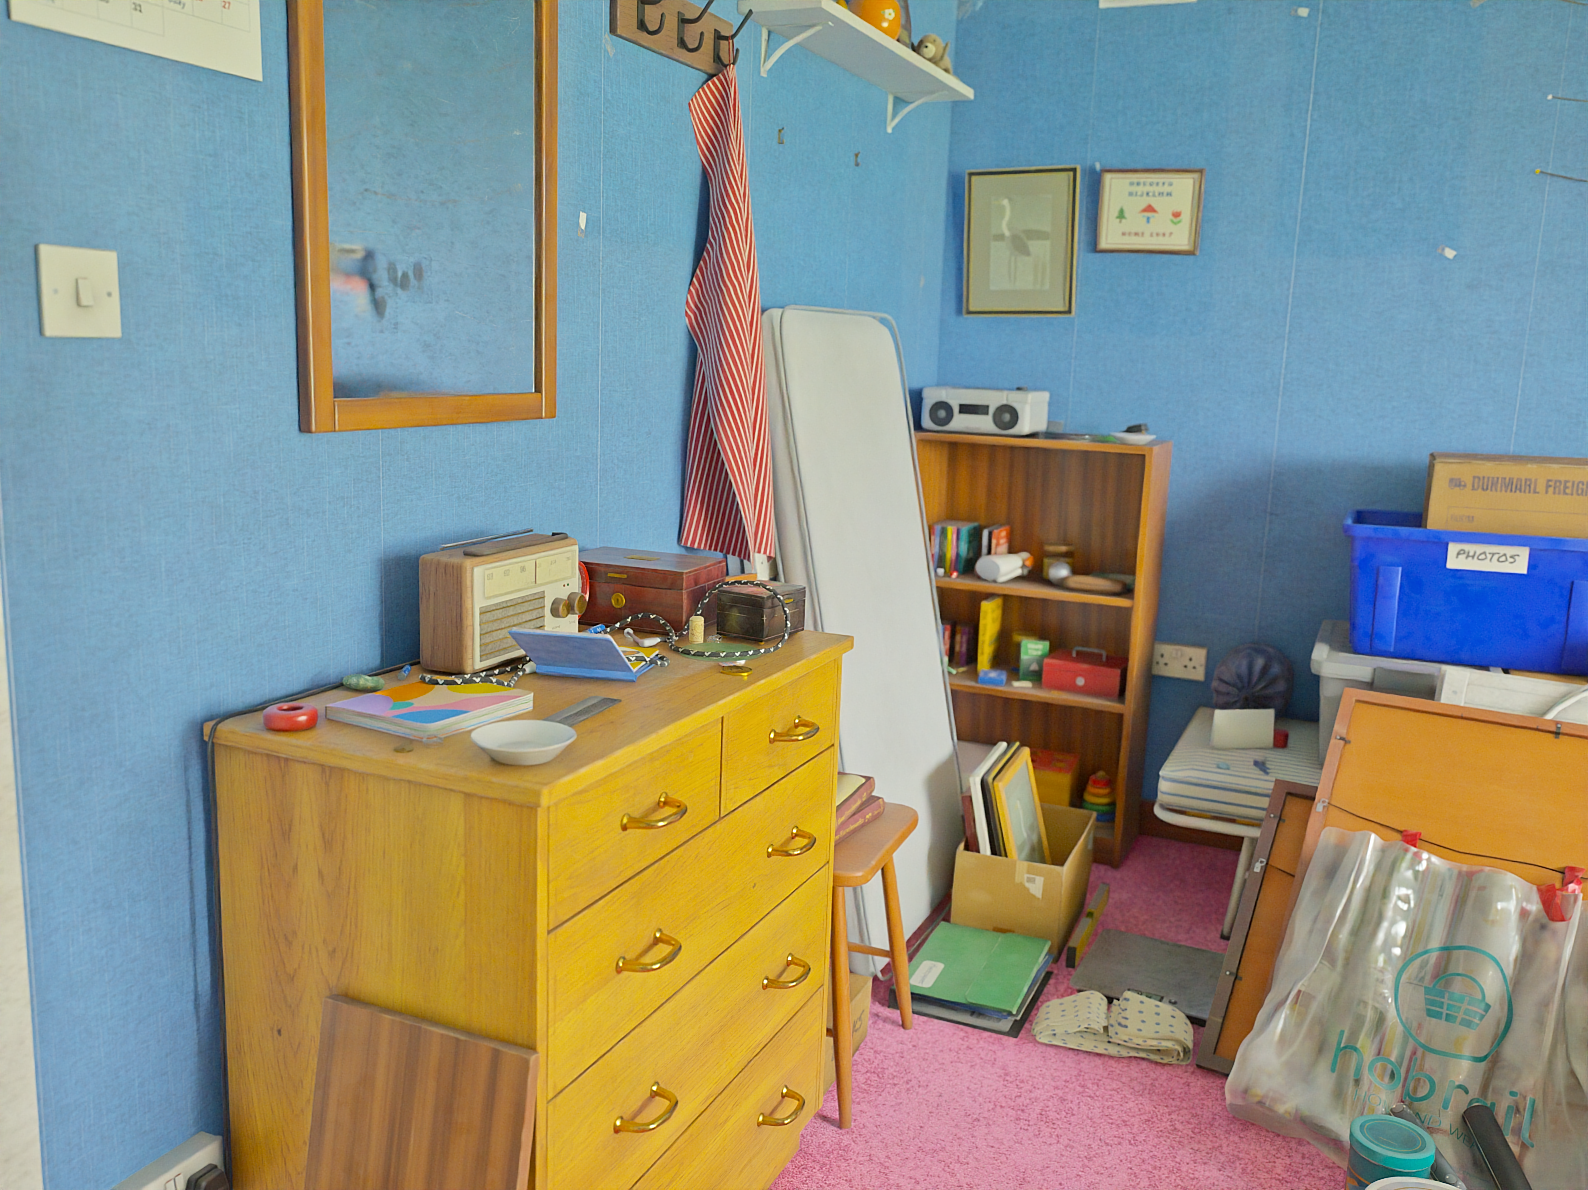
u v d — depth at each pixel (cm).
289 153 156.8
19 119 126.6
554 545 188.6
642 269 230.7
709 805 171.6
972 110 365.5
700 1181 181.6
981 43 361.8
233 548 155.5
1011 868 294.4
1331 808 270.0
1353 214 331.7
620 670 174.1
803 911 205.5
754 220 267.2
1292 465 346.2
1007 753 317.4
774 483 267.4
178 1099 157.0
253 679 160.4
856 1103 237.9
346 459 170.6
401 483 180.6
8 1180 136.1
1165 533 361.8
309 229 157.9
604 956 151.2
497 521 200.9
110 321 136.7
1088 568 368.7
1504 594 291.5
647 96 226.2
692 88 239.5
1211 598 359.5
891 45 277.4
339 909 148.9
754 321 248.1
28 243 128.7
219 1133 163.5
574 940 144.9
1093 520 366.1
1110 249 354.8
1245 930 263.7
